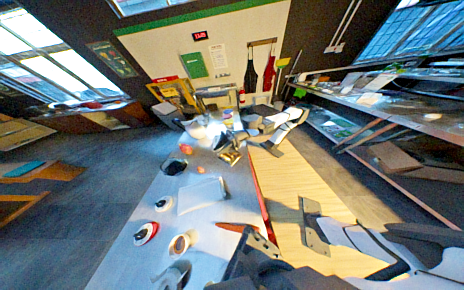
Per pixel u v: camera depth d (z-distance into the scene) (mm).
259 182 544
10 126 2769
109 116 2443
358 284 83
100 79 1982
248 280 104
